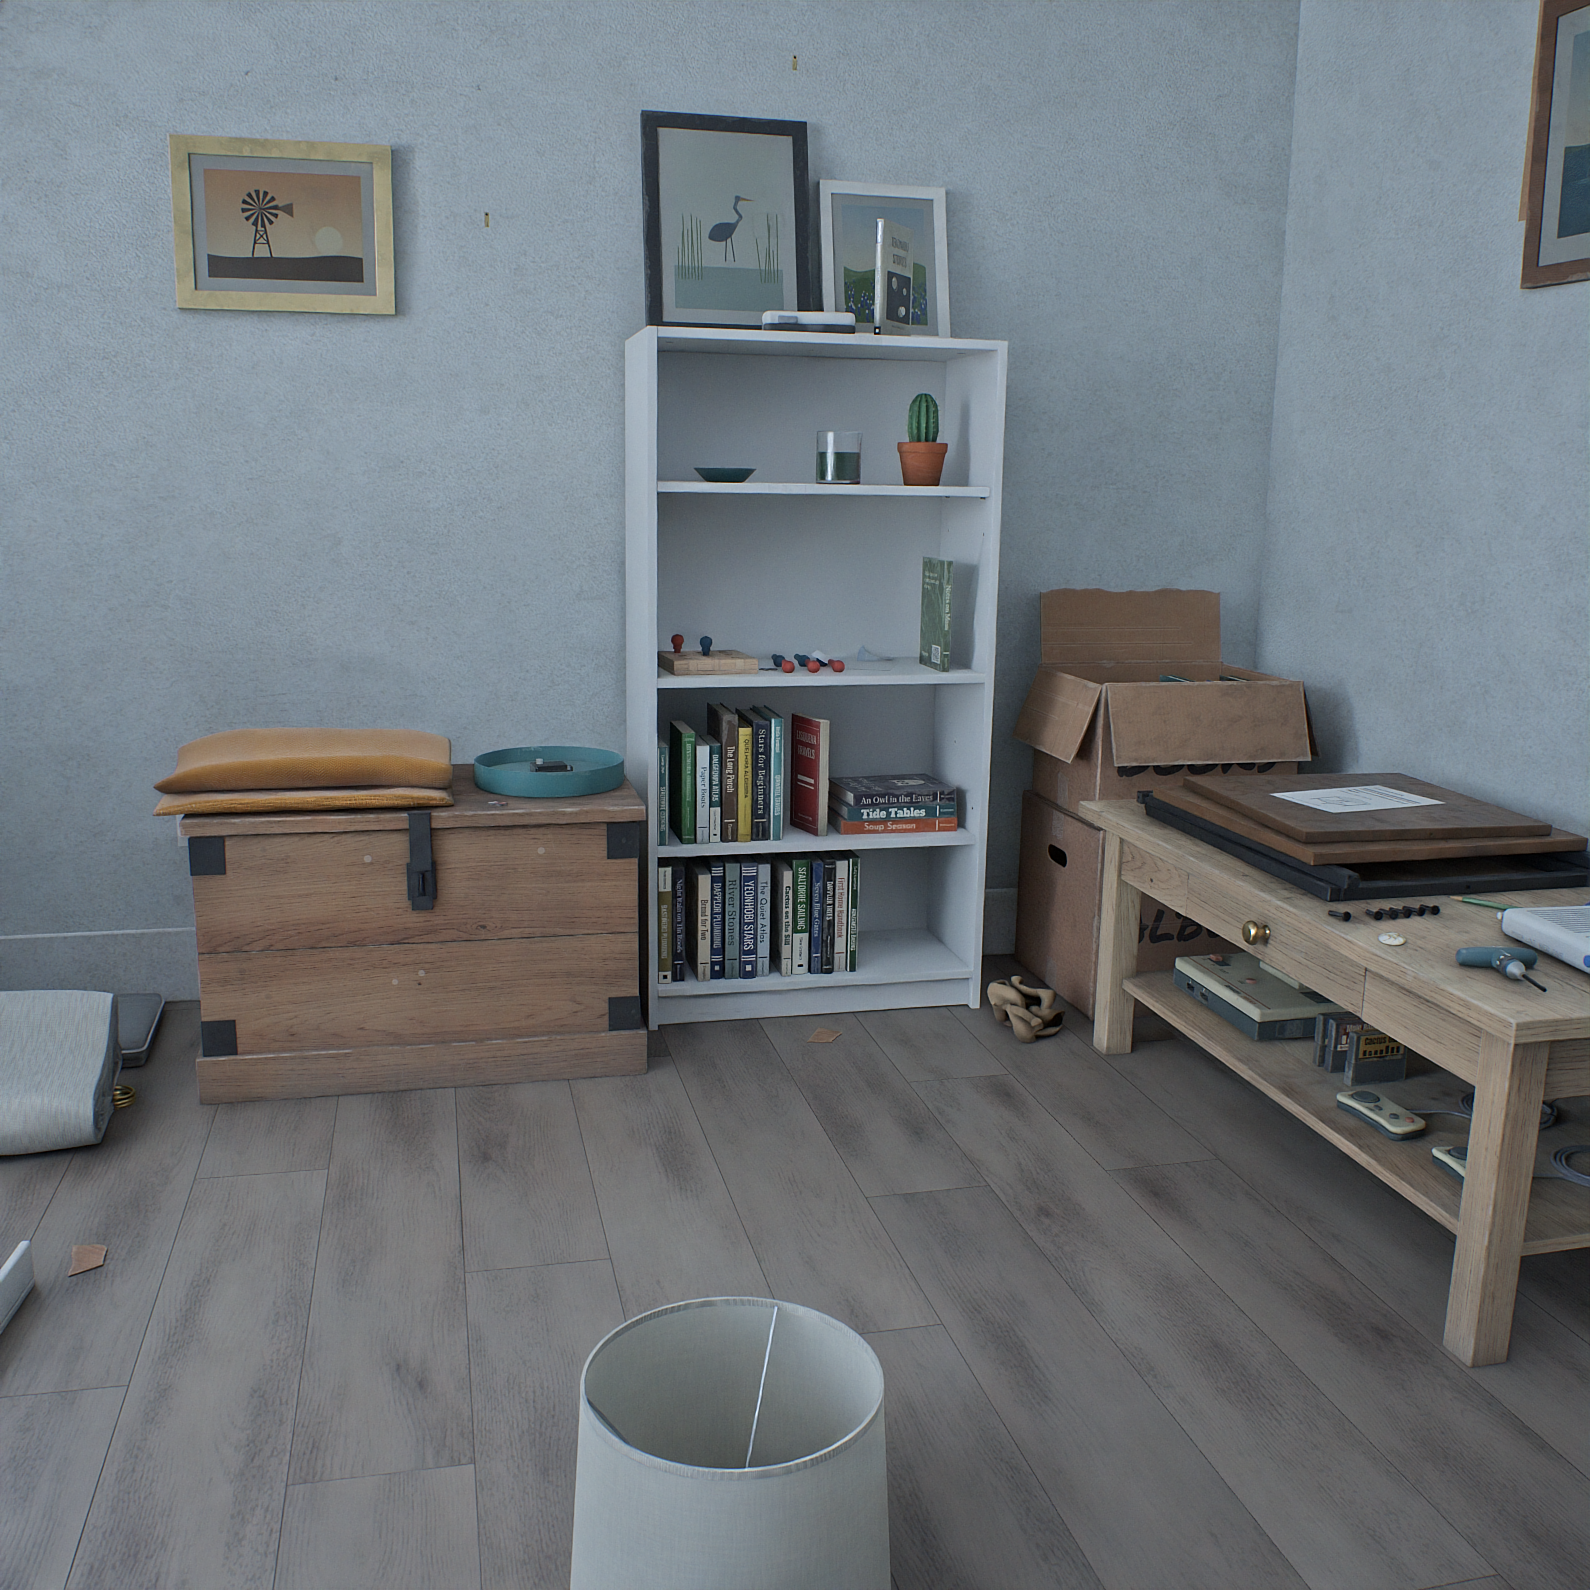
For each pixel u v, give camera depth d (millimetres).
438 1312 1758
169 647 2652
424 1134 2236
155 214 2507
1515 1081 1604
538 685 2818
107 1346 1669
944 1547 1380
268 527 2650
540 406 2717
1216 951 2798
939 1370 1662
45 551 2573
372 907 2332
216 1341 1686
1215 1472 1491
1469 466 2474
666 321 2650
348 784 2343
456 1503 1427
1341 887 1979
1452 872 2141
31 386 2516
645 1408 1368
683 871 2667
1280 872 2086
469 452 2704
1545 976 1683
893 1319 1763
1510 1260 1653
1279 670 3063
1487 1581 1338
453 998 2391
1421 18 2541
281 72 2507
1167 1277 1865
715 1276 1852
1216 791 2307
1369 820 2122
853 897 2748
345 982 2346
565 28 2597
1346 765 2846
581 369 2720
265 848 2276
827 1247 1928
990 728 2712
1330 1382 1645
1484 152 2404
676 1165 2152
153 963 2742
